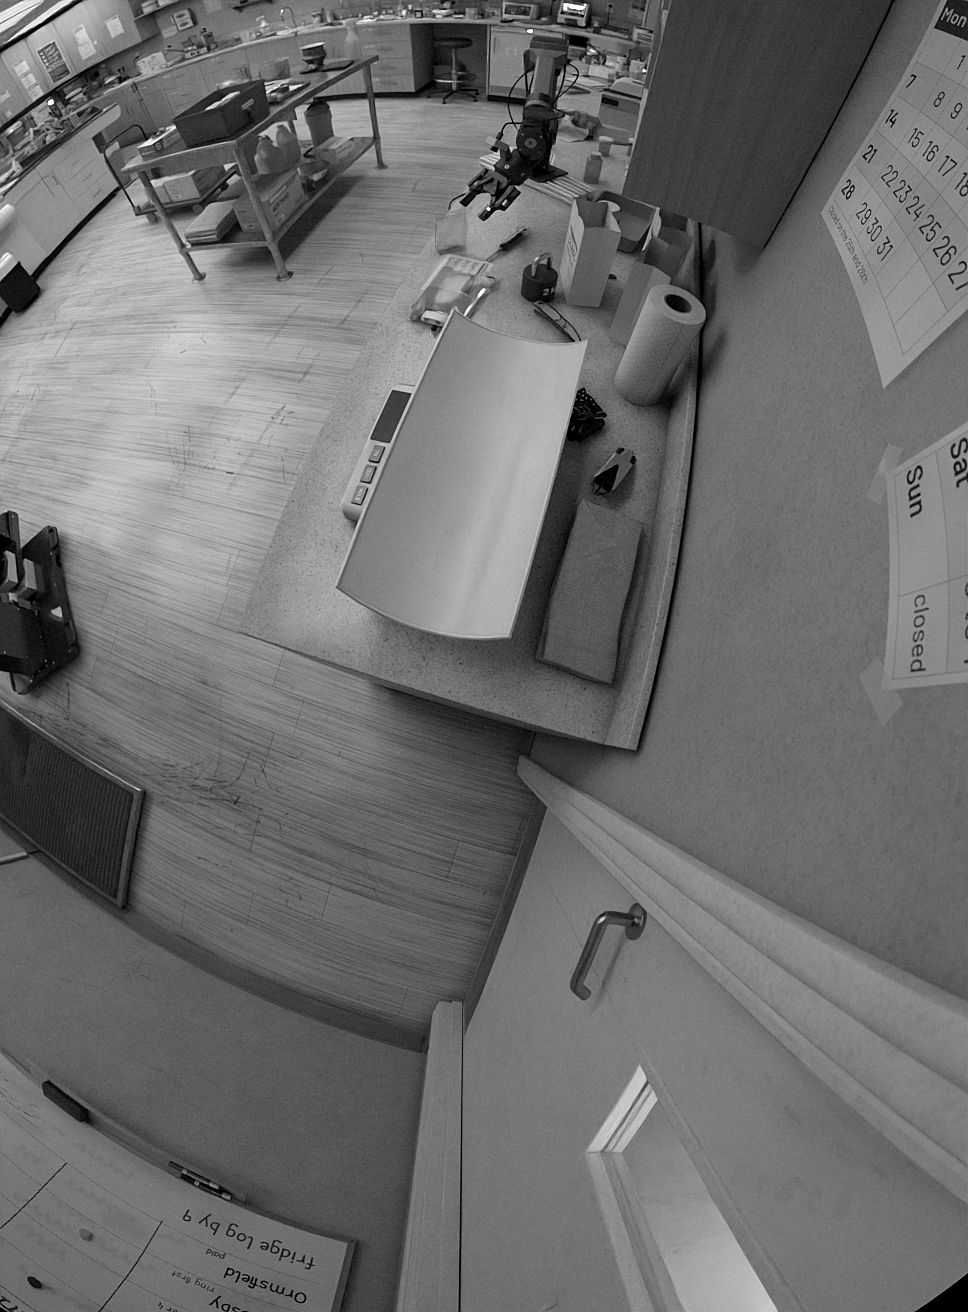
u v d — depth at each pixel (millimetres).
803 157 271
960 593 154
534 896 1091
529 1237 279
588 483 740
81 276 2122
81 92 1701
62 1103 435
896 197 157
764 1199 115
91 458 1794
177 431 1800
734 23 137
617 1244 177
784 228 371
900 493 210
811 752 257
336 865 1489
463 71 2409
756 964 209
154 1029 904
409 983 1408
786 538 354
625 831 491
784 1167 127
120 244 2167
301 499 739
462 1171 601
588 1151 333
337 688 1597
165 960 1263
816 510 311
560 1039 579
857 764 209
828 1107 138
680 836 397
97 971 1009
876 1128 68
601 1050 454
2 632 1297
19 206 1550
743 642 395
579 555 683
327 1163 659
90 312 2018
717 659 440
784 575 347
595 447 752
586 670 656
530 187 911
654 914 366
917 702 174
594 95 1109
